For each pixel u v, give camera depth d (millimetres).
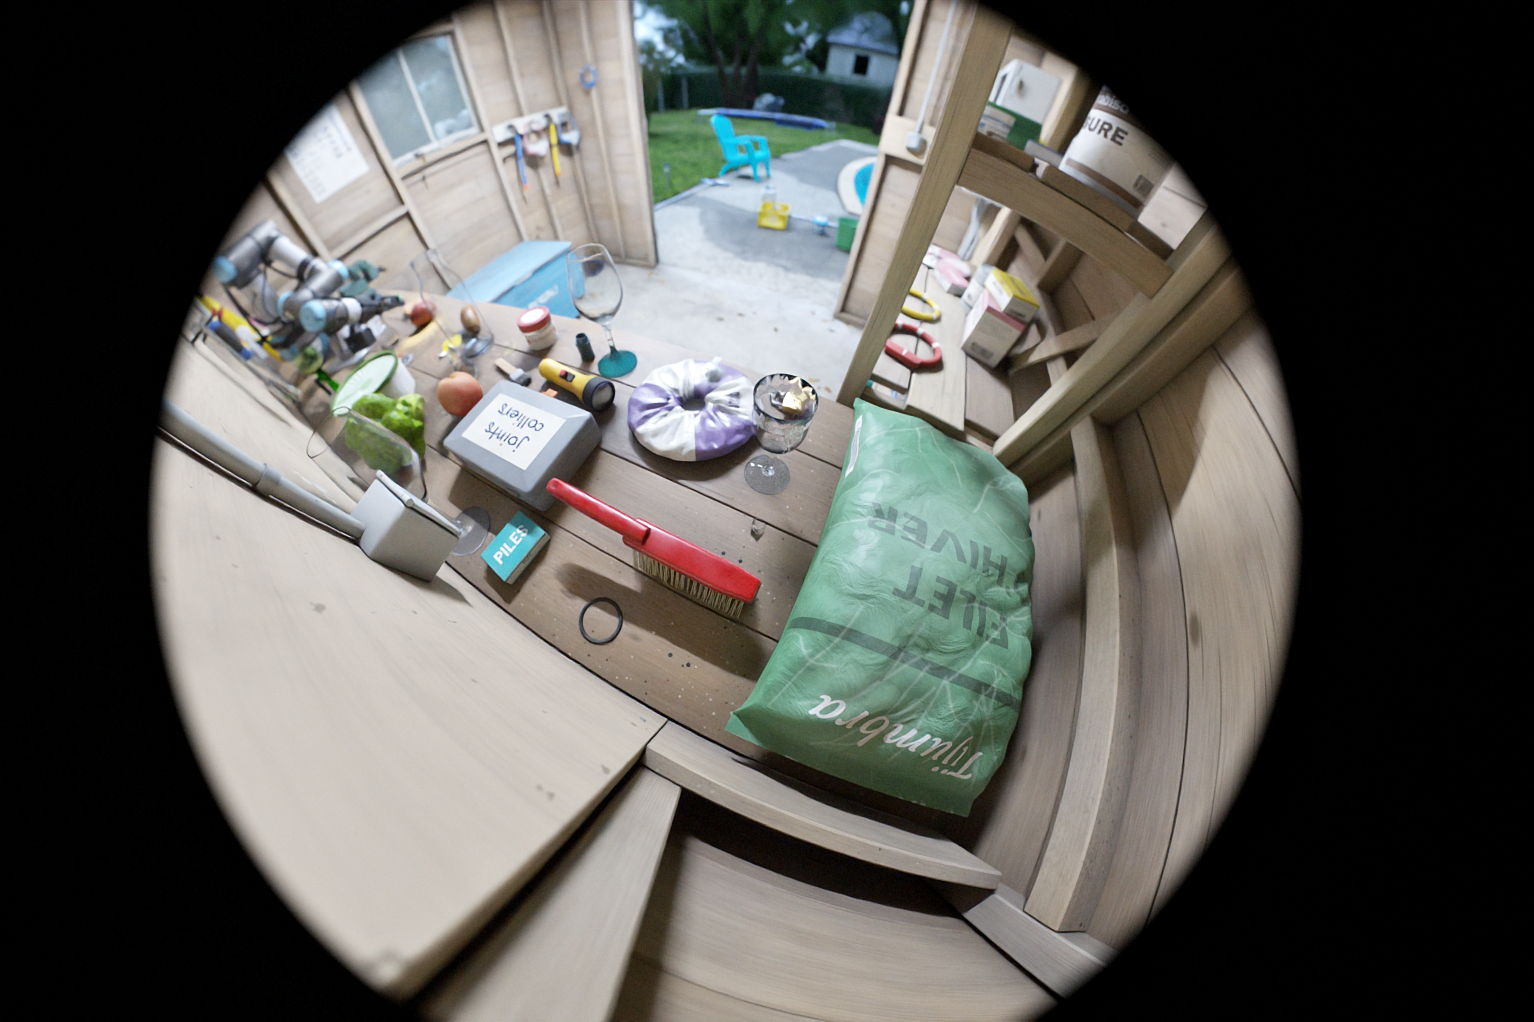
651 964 87
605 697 287
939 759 225
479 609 303
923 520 290
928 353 540
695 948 104
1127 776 139
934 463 331
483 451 407
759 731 285
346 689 74
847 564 277
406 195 903
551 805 97
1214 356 141
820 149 5484
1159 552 193
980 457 354
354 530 192
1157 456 215
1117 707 164
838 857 272
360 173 670
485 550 385
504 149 1161
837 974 103
